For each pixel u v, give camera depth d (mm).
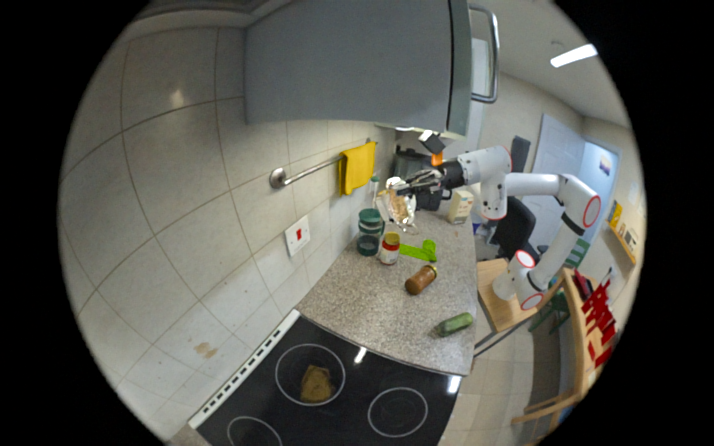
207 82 154
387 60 126
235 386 274
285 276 466
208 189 223
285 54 160
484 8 60
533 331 936
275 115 214
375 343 453
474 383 751
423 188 376
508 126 1519
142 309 117
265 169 320
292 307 545
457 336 443
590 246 680
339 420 249
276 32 144
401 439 187
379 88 145
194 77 132
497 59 97
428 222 1002
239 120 233
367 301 584
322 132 442
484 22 479
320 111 184
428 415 240
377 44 120
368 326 504
